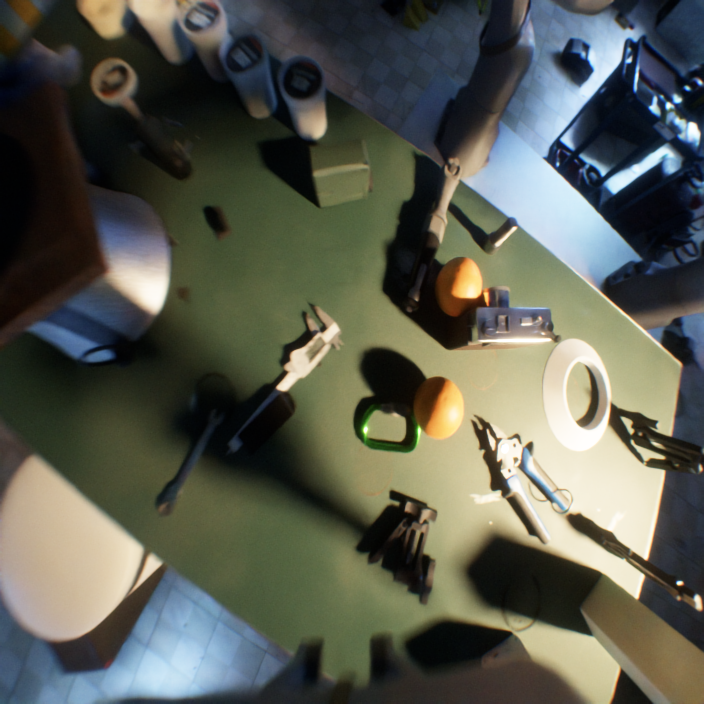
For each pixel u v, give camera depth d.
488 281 0.368
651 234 1.308
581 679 0.311
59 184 0.171
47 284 0.169
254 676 0.918
